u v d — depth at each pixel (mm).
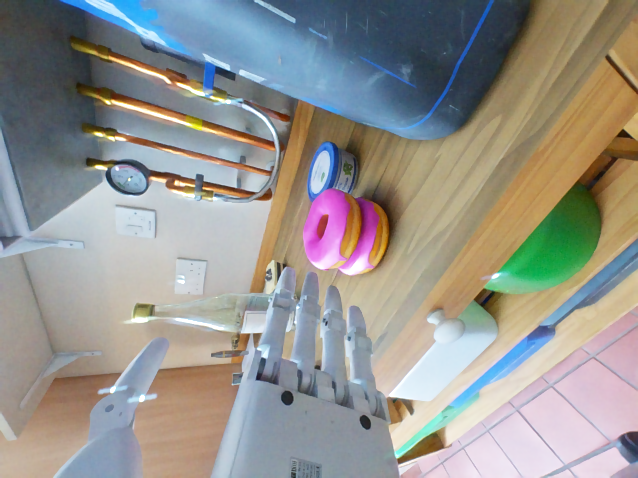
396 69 157
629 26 159
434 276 237
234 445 82
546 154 203
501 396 816
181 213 634
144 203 594
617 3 136
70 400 781
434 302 287
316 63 148
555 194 238
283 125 587
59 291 656
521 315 473
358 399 117
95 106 471
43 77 324
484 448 885
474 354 530
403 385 560
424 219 233
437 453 979
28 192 325
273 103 555
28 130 311
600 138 212
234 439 84
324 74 154
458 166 206
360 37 143
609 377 640
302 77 160
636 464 436
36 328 663
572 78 156
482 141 190
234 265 776
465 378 555
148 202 596
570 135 199
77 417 753
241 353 907
